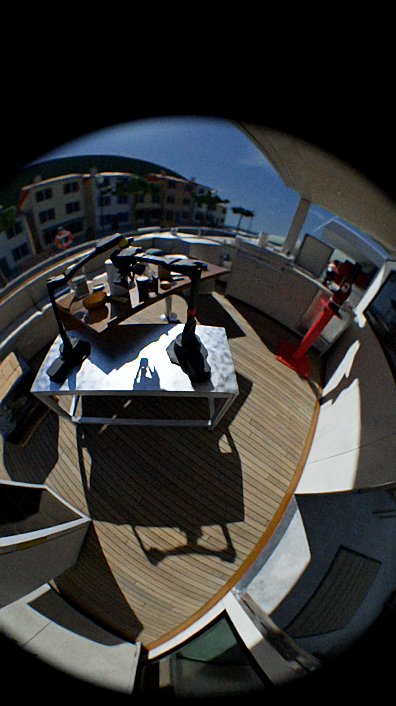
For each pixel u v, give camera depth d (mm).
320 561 753
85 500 918
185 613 572
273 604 582
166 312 1753
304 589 619
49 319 1296
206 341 861
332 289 1238
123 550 799
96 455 1076
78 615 334
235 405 1373
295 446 1258
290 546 864
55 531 472
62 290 1270
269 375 1574
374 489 409
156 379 720
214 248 1495
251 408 1377
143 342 816
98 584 615
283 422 1350
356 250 1193
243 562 817
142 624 464
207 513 985
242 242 1351
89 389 667
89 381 684
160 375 732
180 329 888
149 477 1060
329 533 885
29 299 1100
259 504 1030
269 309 1945
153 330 866
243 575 761
